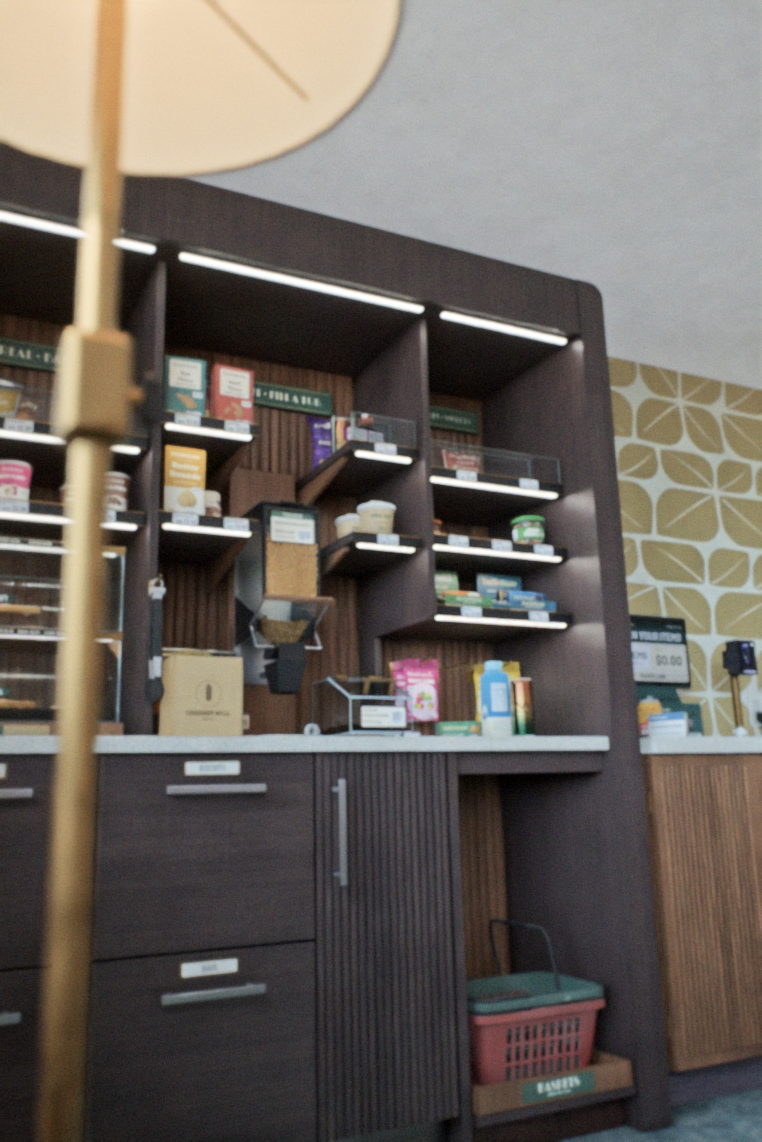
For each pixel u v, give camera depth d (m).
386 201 2.542
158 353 2.220
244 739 2.029
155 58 0.860
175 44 0.861
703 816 2.557
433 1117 2.059
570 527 2.669
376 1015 2.055
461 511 2.861
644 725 2.817
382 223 2.640
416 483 2.518
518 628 2.700
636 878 2.384
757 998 2.505
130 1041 1.826
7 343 2.479
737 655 3.037
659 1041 2.313
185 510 2.232
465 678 2.894
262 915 1.988
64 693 0.550
